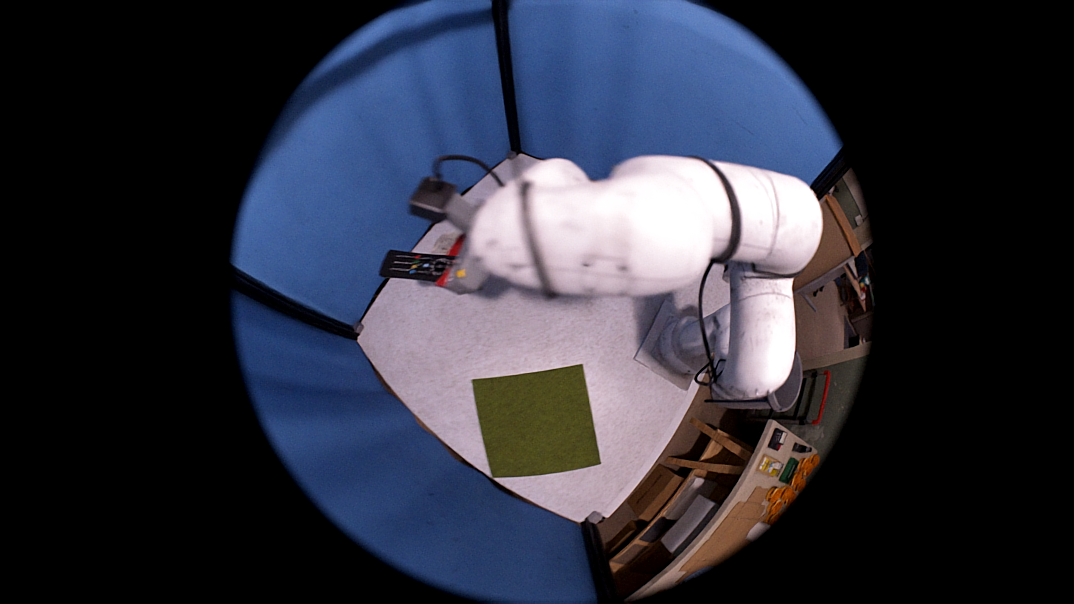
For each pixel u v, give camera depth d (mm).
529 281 163
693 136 412
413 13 151
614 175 146
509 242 143
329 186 305
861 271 706
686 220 102
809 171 225
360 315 585
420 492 250
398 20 143
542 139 734
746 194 104
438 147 536
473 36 319
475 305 614
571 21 276
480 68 433
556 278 149
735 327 171
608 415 511
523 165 811
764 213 100
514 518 324
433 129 477
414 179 545
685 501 684
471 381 539
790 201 87
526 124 696
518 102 619
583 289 149
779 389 786
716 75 236
